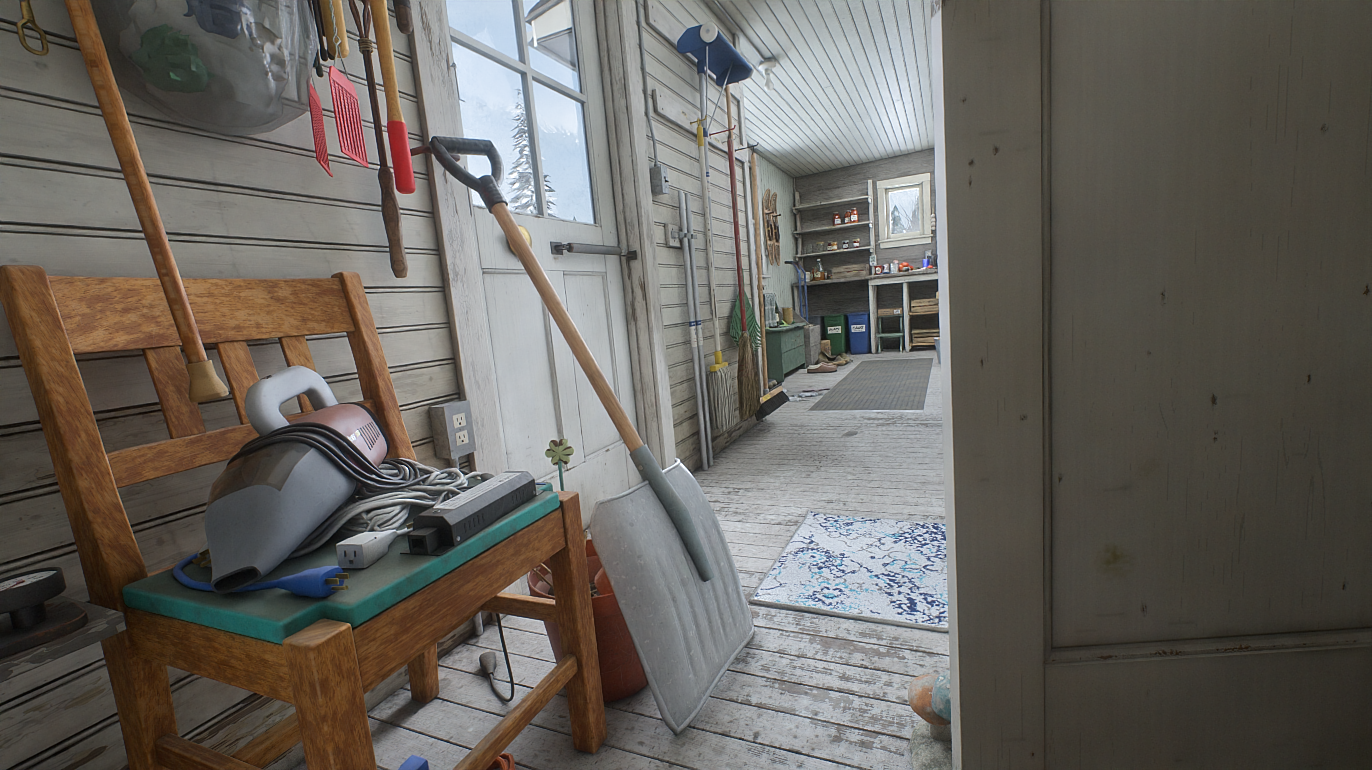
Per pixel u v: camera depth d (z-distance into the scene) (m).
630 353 2.247
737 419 3.112
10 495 0.709
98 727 0.775
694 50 2.409
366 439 0.827
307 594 0.598
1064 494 0.658
